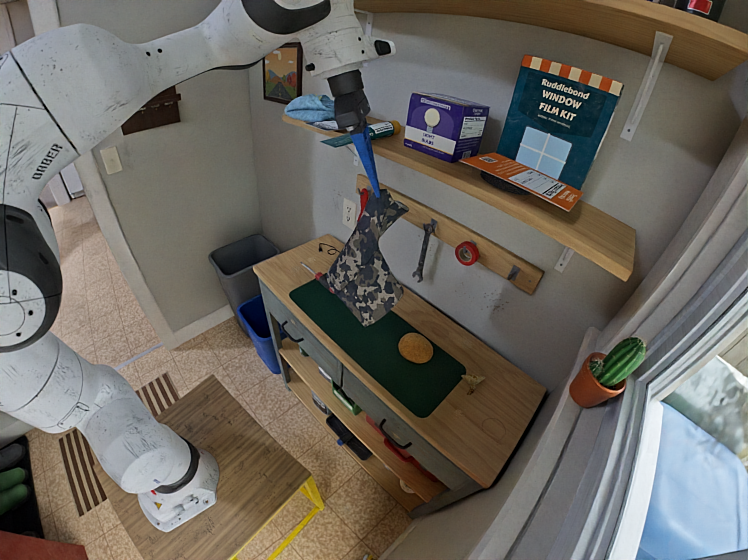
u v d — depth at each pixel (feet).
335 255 3.600
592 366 1.363
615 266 1.161
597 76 1.199
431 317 3.019
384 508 3.883
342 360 2.544
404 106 2.363
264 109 3.905
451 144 1.707
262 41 0.881
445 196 2.516
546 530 0.973
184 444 1.616
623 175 1.466
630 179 1.445
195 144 3.857
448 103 1.584
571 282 2.020
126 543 2.693
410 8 1.705
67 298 5.734
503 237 2.292
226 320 6.199
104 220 3.299
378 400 2.405
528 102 1.539
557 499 1.079
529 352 2.561
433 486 3.081
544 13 1.082
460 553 1.376
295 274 3.254
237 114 4.081
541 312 2.313
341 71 1.128
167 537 1.486
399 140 2.056
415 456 2.429
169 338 5.212
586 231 1.343
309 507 3.753
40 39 0.361
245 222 5.379
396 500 3.994
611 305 1.847
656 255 1.494
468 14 1.563
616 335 1.586
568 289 2.059
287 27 0.834
